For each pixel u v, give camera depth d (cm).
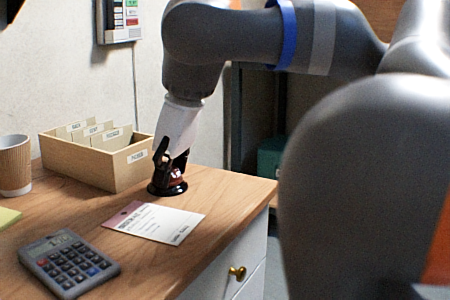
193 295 58.0
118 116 124.1
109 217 67.5
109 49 114.8
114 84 119.8
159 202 73.2
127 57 122.8
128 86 125.8
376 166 24.3
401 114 24.5
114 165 74.3
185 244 59.9
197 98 66.8
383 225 24.4
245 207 71.4
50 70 96.6
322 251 28.7
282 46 57.6
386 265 26.0
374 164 24.4
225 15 55.0
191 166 90.1
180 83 64.4
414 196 22.9
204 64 62.3
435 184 22.2
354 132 25.8
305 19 56.6
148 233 62.4
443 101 24.2
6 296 45.3
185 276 52.5
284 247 32.8
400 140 23.8
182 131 69.3
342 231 26.6
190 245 59.7
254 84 215.4
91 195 75.6
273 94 243.9
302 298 31.9
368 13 198.0
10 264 52.3
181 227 64.3
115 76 119.5
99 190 77.8
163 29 57.7
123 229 63.3
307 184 28.3
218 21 55.0
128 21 115.2
